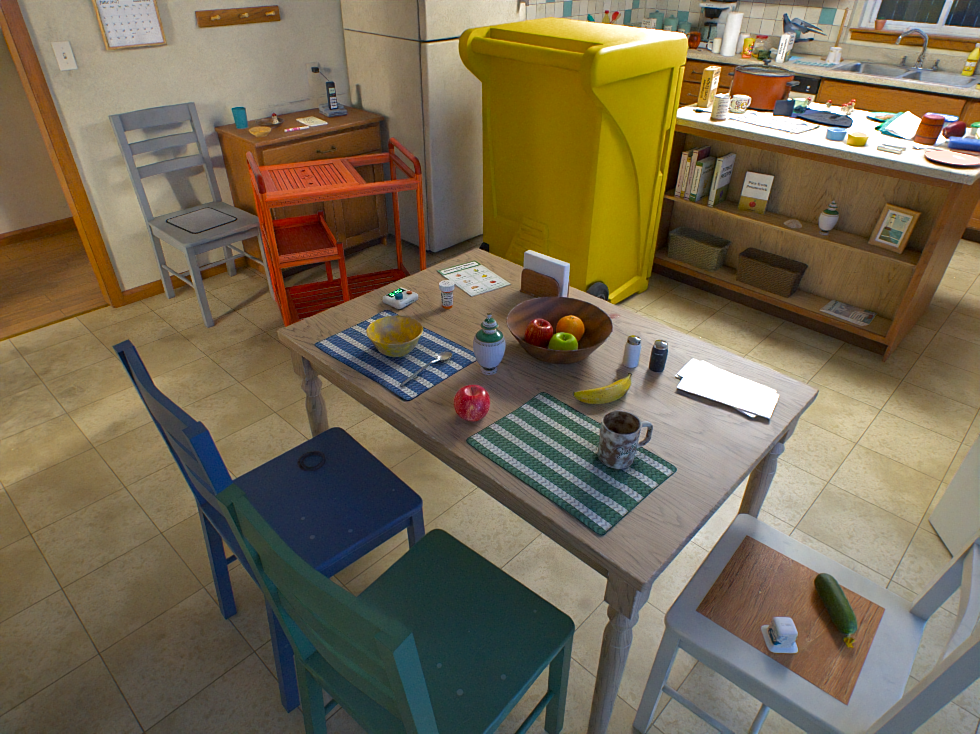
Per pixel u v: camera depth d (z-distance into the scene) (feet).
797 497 7.535
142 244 10.970
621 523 3.965
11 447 8.085
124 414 8.657
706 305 11.390
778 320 10.980
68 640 5.919
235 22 10.561
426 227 12.625
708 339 10.438
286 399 8.975
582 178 9.684
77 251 12.939
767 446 4.579
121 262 10.839
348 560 5.109
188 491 7.494
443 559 4.906
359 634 2.788
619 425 4.432
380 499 5.413
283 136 10.575
